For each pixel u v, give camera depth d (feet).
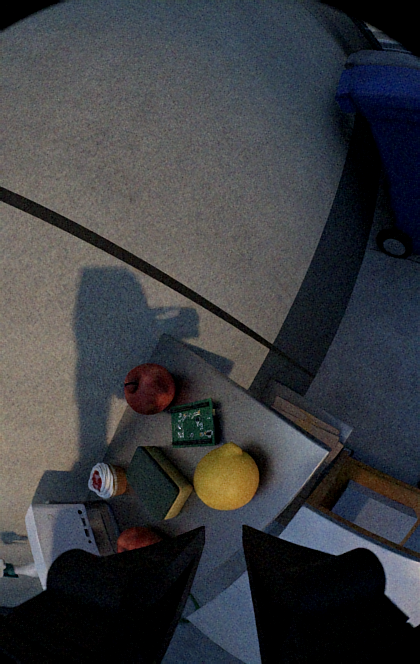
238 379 1.869
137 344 1.180
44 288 0.799
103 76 0.444
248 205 1.231
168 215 0.989
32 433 0.973
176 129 0.785
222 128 0.895
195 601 2.760
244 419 0.746
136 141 0.728
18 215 0.611
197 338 1.414
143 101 0.623
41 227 0.691
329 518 0.713
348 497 1.557
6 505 0.958
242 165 1.079
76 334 0.962
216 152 0.957
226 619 0.672
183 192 0.975
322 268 2.095
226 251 1.279
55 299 0.846
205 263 1.229
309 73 0.881
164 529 0.808
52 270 0.792
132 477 0.905
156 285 1.111
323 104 1.174
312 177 1.483
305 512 0.792
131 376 0.975
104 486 0.988
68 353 0.970
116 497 1.112
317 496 0.930
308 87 0.982
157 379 0.914
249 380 1.984
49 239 0.732
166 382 0.934
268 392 2.177
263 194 1.261
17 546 1.096
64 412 1.058
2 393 0.814
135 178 0.818
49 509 0.792
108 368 1.129
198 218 1.086
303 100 1.042
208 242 1.183
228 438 0.765
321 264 2.052
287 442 0.615
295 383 2.748
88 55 0.313
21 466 0.977
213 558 0.604
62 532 0.733
